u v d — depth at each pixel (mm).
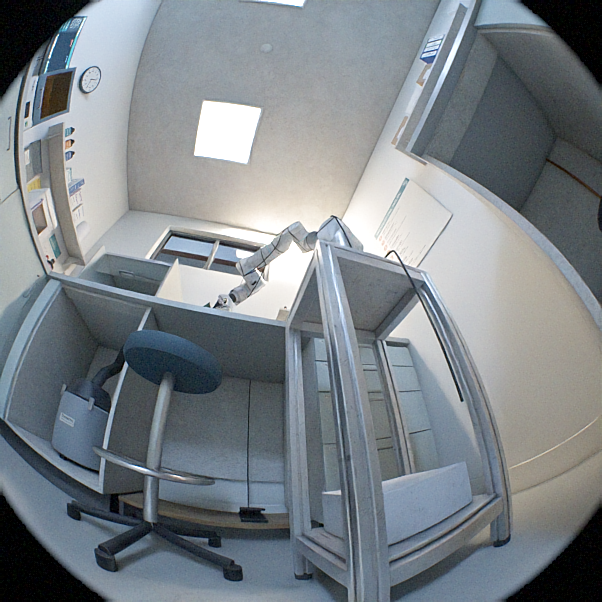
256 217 2398
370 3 679
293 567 241
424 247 1120
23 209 333
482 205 743
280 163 1980
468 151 434
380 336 775
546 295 441
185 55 1006
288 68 1287
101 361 991
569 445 192
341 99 1525
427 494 241
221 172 1983
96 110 816
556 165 322
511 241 601
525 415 416
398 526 197
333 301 402
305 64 1263
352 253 550
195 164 1876
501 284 641
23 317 433
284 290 1989
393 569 109
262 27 930
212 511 583
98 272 966
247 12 767
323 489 558
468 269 818
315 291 597
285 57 1200
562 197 340
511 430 446
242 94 1436
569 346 323
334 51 1159
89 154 1031
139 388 716
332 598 124
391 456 675
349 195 2261
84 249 1407
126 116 1263
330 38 1052
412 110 896
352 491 195
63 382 637
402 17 752
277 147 1859
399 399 632
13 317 357
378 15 789
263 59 1197
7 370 251
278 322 947
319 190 2213
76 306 785
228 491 829
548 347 405
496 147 403
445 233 977
